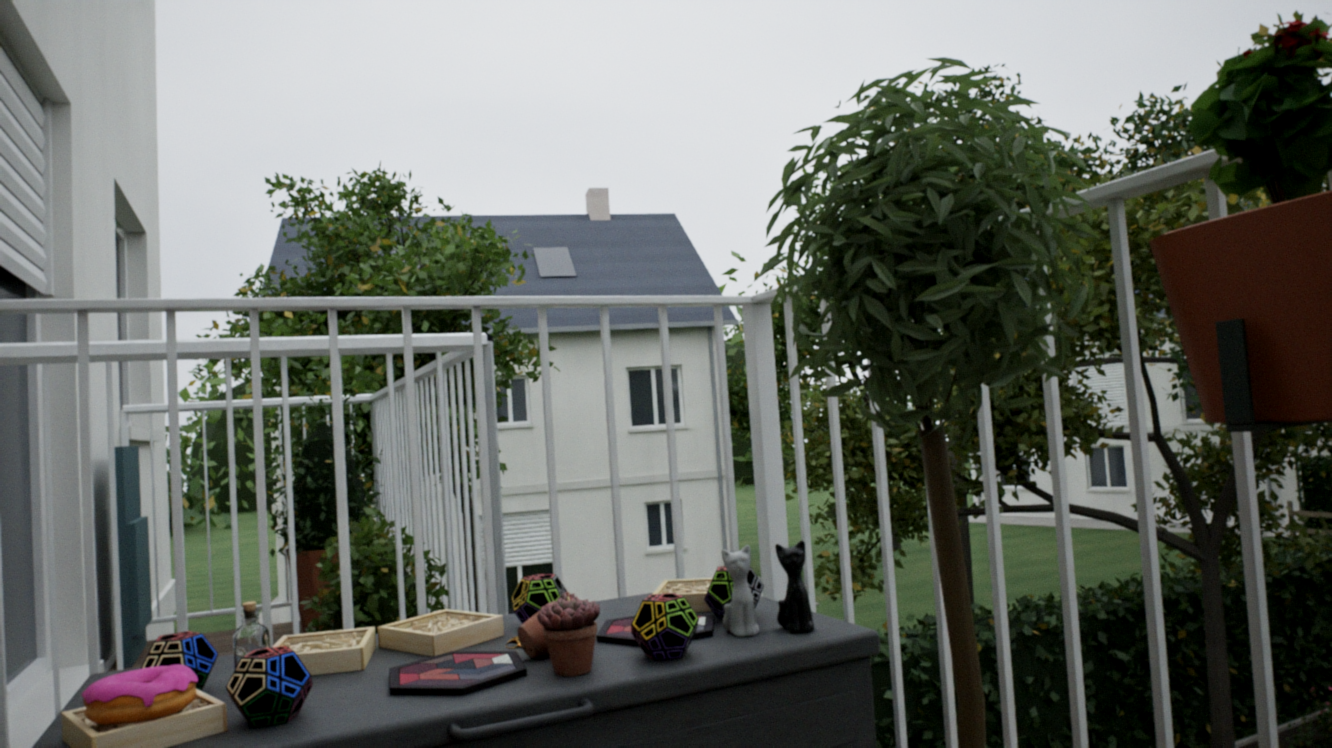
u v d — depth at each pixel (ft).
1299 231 1.910
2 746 3.652
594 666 3.379
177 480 4.011
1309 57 2.143
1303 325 1.923
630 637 3.688
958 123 2.579
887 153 2.879
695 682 3.277
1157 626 2.943
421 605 4.405
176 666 2.890
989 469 3.631
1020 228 2.658
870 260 2.663
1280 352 1.977
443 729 2.898
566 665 3.249
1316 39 2.087
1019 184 2.805
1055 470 3.315
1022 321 2.574
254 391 4.174
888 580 4.257
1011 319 2.548
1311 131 2.053
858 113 2.920
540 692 3.086
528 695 3.059
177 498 4.005
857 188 2.770
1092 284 2.721
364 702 3.091
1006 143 2.838
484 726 2.860
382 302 4.405
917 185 2.662
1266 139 2.140
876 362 2.809
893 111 2.776
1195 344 2.188
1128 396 3.015
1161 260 2.276
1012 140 2.486
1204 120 2.230
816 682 3.540
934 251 2.628
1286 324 1.958
